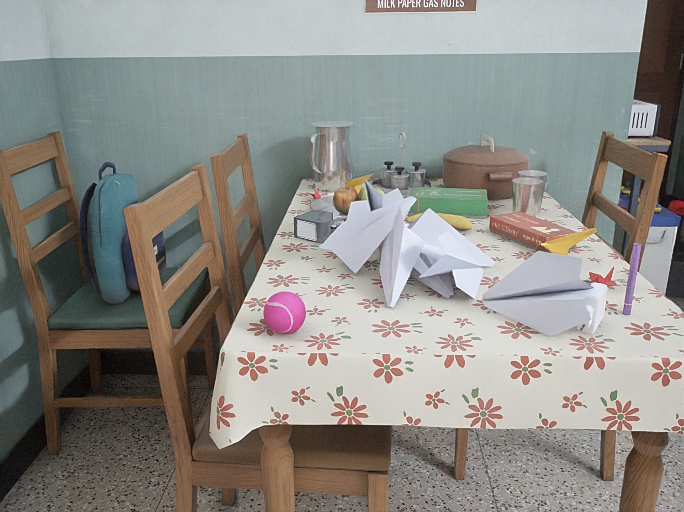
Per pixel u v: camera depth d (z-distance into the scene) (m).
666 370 0.881
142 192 2.103
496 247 1.350
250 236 1.811
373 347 0.919
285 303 0.931
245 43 1.927
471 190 1.642
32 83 1.858
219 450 1.163
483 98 1.949
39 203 1.776
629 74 1.905
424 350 0.908
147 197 2.108
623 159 1.647
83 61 1.968
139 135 2.039
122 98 2.001
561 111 1.951
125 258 1.766
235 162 1.693
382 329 0.975
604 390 0.892
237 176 2.069
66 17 1.926
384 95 1.960
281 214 2.106
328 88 1.961
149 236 1.072
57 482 1.765
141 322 1.716
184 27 1.920
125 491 1.727
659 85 4.231
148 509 1.659
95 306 1.788
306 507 1.660
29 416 1.851
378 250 1.278
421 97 1.957
